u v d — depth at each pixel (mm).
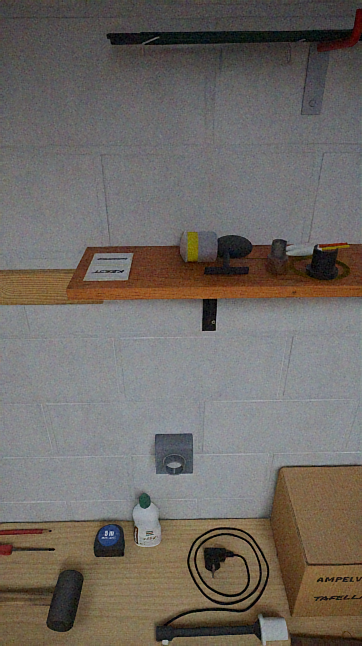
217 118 586
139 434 914
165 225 666
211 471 983
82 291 548
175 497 1035
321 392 858
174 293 551
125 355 800
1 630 857
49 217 656
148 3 516
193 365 816
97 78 558
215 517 1079
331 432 921
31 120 583
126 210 652
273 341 789
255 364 817
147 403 867
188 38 483
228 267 560
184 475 989
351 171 627
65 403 864
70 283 560
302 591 818
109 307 744
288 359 814
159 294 552
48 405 864
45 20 524
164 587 927
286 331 779
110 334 776
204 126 591
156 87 564
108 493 1019
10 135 593
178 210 653
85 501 1036
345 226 672
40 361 804
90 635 848
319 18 527
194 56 546
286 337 785
